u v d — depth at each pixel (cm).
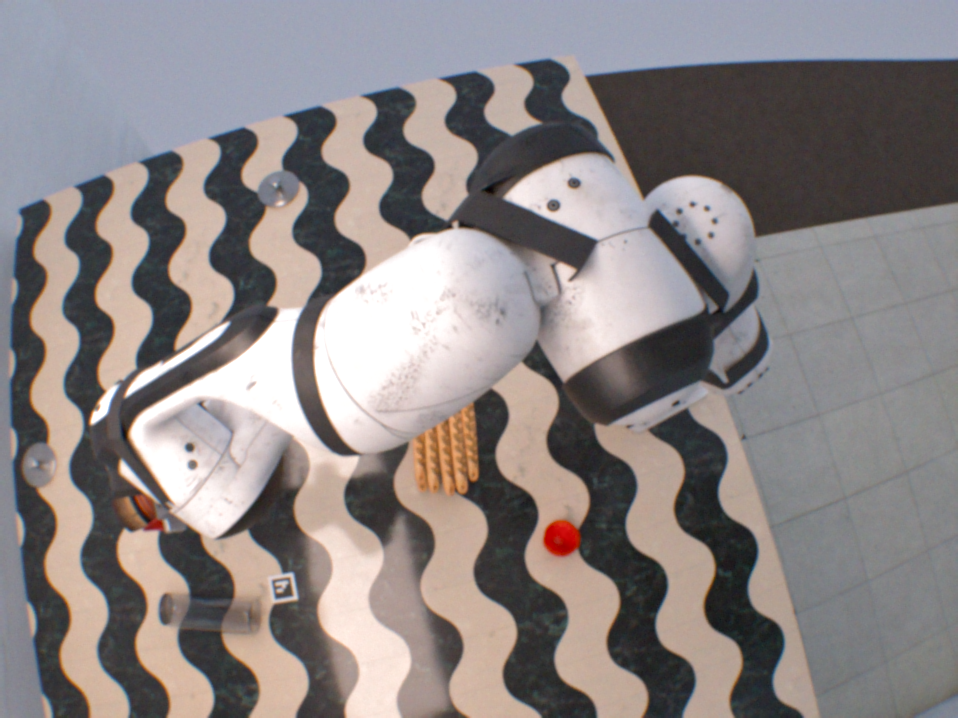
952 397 196.9
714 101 236.6
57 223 111.4
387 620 89.7
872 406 195.7
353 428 38.3
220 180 113.9
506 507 95.4
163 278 107.2
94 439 46.7
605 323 36.2
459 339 33.5
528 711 85.5
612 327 36.1
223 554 92.2
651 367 35.6
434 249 34.3
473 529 94.3
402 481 96.5
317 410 37.9
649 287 36.2
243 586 90.7
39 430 97.6
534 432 99.1
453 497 95.8
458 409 38.6
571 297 37.0
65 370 101.3
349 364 35.9
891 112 241.2
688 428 99.5
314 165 114.8
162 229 110.5
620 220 37.1
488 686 86.8
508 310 34.0
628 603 90.8
